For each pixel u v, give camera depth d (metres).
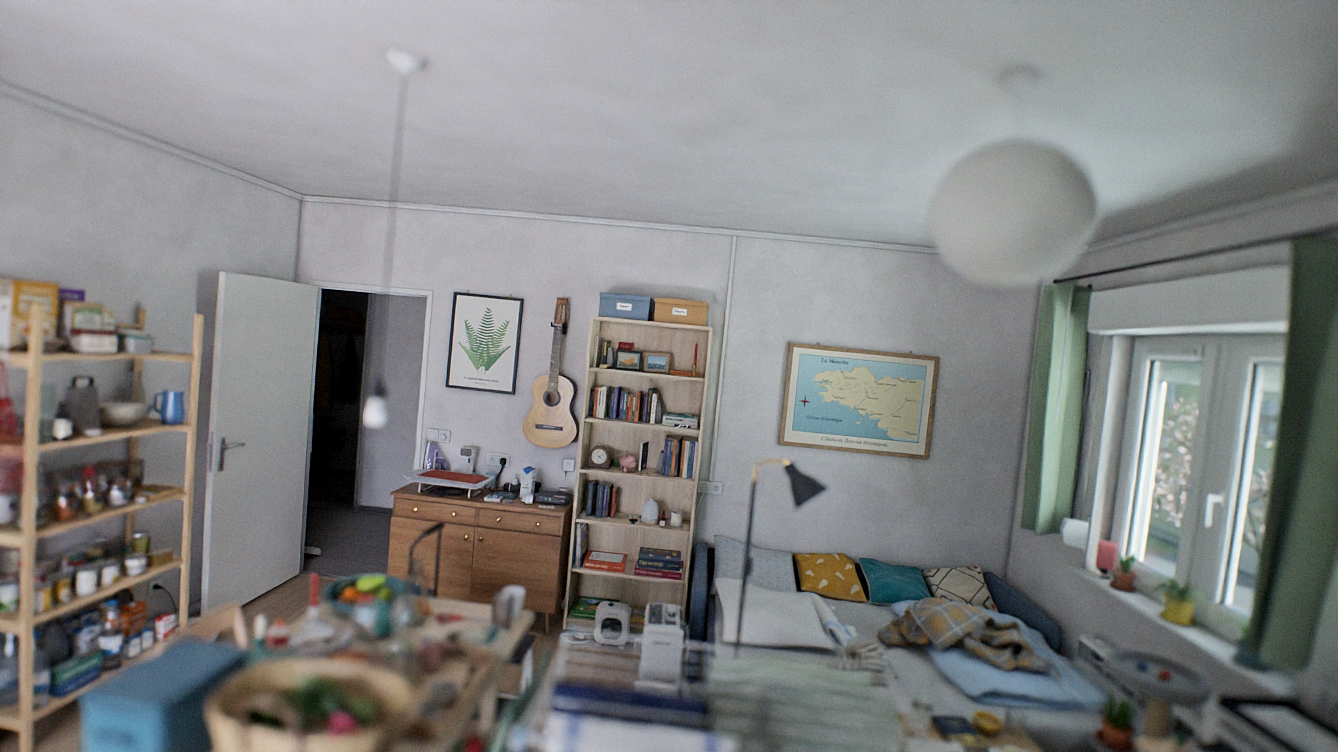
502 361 4.116
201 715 1.427
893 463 4.000
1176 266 2.729
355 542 4.980
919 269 3.950
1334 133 1.658
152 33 1.767
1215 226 2.520
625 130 2.297
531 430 4.016
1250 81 1.445
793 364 4.008
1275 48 1.292
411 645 2.090
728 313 4.016
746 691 1.701
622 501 4.082
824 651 2.982
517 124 2.338
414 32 1.651
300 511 4.193
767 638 2.936
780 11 1.389
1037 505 3.344
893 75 1.644
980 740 2.316
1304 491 1.824
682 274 4.037
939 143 2.108
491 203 3.889
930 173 2.445
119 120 2.699
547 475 4.132
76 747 2.366
